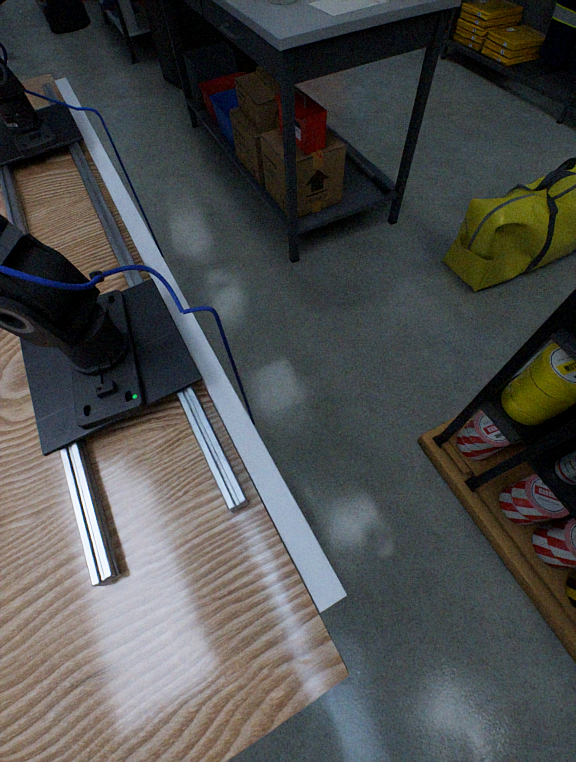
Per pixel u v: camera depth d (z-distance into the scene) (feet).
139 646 1.031
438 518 3.758
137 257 1.840
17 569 1.146
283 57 3.408
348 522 3.785
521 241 4.704
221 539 1.162
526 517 3.254
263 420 4.404
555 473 2.688
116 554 1.155
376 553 3.627
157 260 1.835
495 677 3.101
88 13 12.478
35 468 1.311
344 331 4.996
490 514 3.563
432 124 7.533
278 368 4.756
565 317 2.000
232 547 1.149
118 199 2.113
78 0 11.308
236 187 6.772
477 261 4.866
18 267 1.022
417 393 4.478
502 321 4.950
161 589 1.100
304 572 1.113
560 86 8.111
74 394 1.319
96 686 0.989
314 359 4.797
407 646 3.241
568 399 2.445
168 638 1.037
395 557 3.600
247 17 3.569
